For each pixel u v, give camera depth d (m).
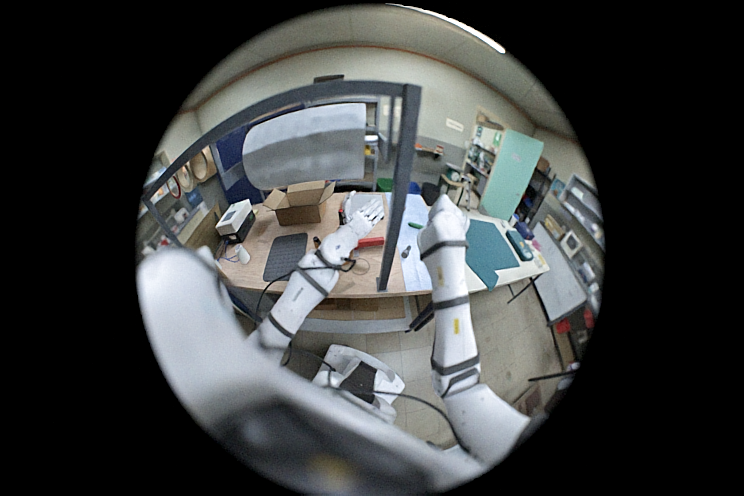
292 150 0.231
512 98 0.741
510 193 1.685
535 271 0.706
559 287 0.865
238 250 0.516
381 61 0.854
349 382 0.340
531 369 0.686
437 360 0.235
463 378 0.172
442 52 0.568
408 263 0.621
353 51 0.719
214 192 1.665
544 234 1.203
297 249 0.641
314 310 1.162
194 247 0.436
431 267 0.295
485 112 1.167
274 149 0.220
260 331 0.093
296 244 0.659
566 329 0.598
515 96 0.644
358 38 0.537
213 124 0.862
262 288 0.504
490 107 1.067
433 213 0.321
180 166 0.104
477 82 0.820
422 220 0.813
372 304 1.108
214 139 0.115
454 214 0.303
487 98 0.966
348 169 0.296
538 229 1.330
